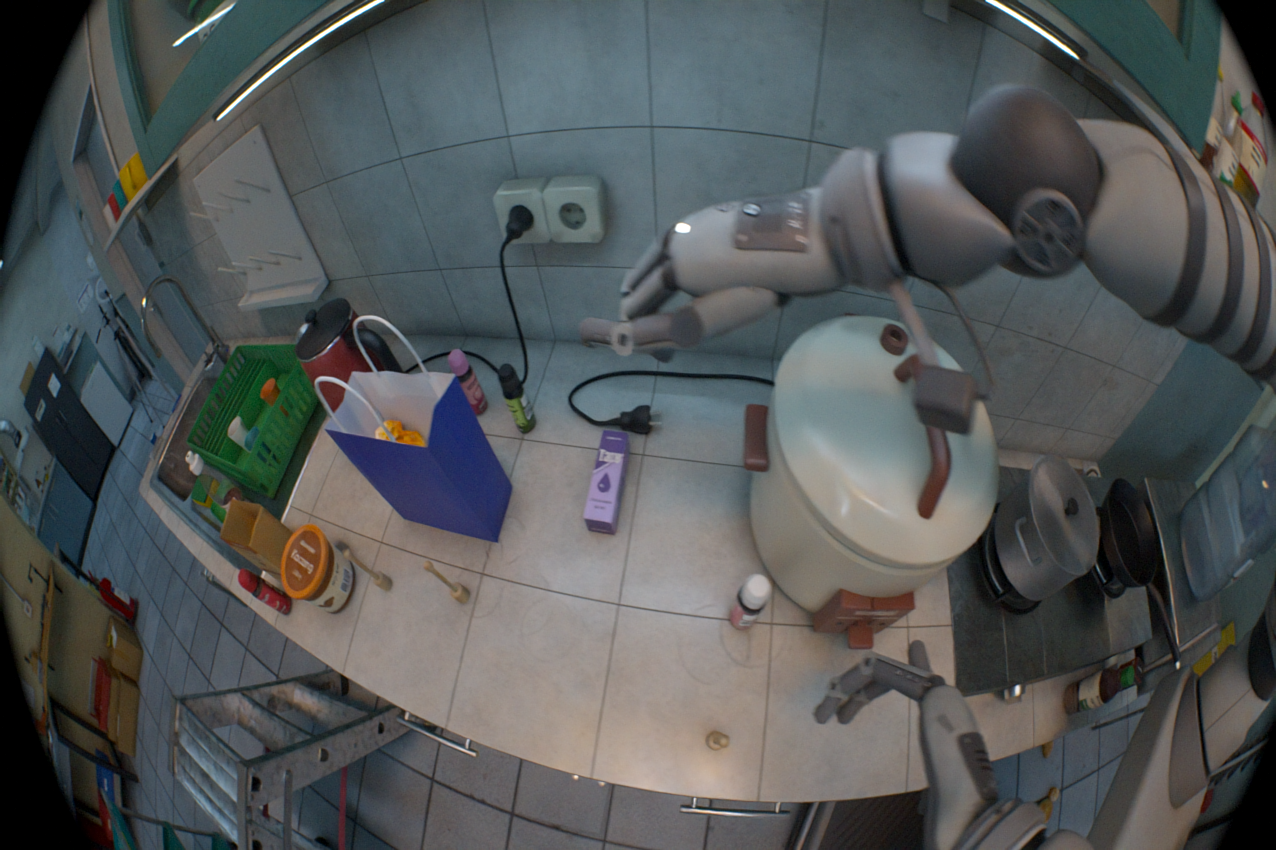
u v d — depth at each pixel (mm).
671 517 584
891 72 348
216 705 546
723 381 704
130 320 971
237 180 436
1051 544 407
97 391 1485
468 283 694
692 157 488
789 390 394
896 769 381
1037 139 90
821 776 393
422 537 577
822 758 405
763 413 448
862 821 740
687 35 373
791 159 464
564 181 520
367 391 491
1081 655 427
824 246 186
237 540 446
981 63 293
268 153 465
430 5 342
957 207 126
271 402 668
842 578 373
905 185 140
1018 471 636
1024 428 707
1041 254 111
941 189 130
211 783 345
